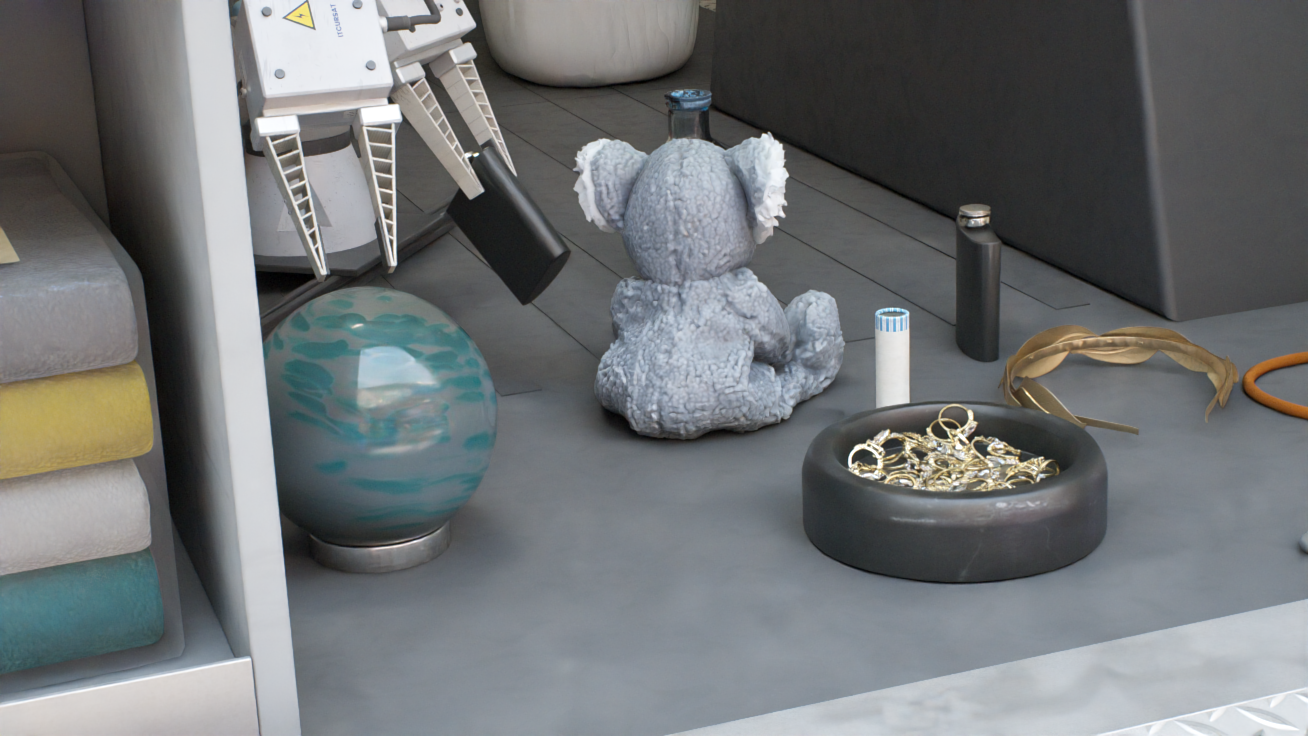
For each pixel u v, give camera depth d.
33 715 1.005
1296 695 1.081
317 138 1.851
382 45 1.322
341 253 1.859
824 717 1.076
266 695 1.044
